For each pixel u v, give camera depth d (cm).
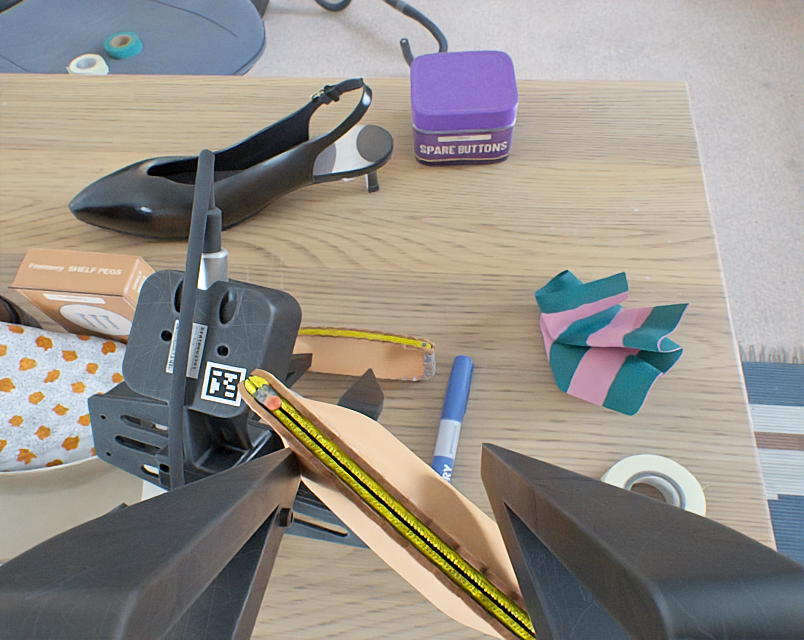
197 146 54.5
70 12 115.8
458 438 38.4
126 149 54.9
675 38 169.5
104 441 28.1
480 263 46.0
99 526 8.7
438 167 51.3
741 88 157.8
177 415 19.2
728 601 6.6
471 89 47.1
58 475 37.1
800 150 145.8
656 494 36.6
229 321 19.2
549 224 47.5
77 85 60.0
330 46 177.8
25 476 36.0
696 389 39.8
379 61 172.9
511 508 11.9
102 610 6.6
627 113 53.0
